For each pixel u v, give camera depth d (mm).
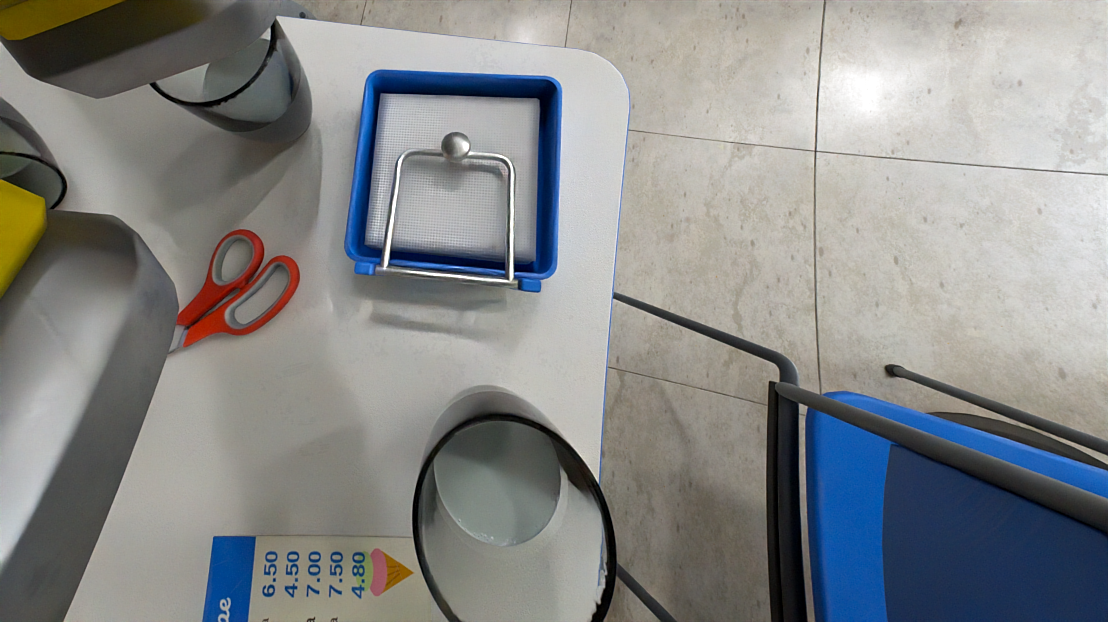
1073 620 283
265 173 340
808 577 861
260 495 291
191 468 299
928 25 1050
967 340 917
